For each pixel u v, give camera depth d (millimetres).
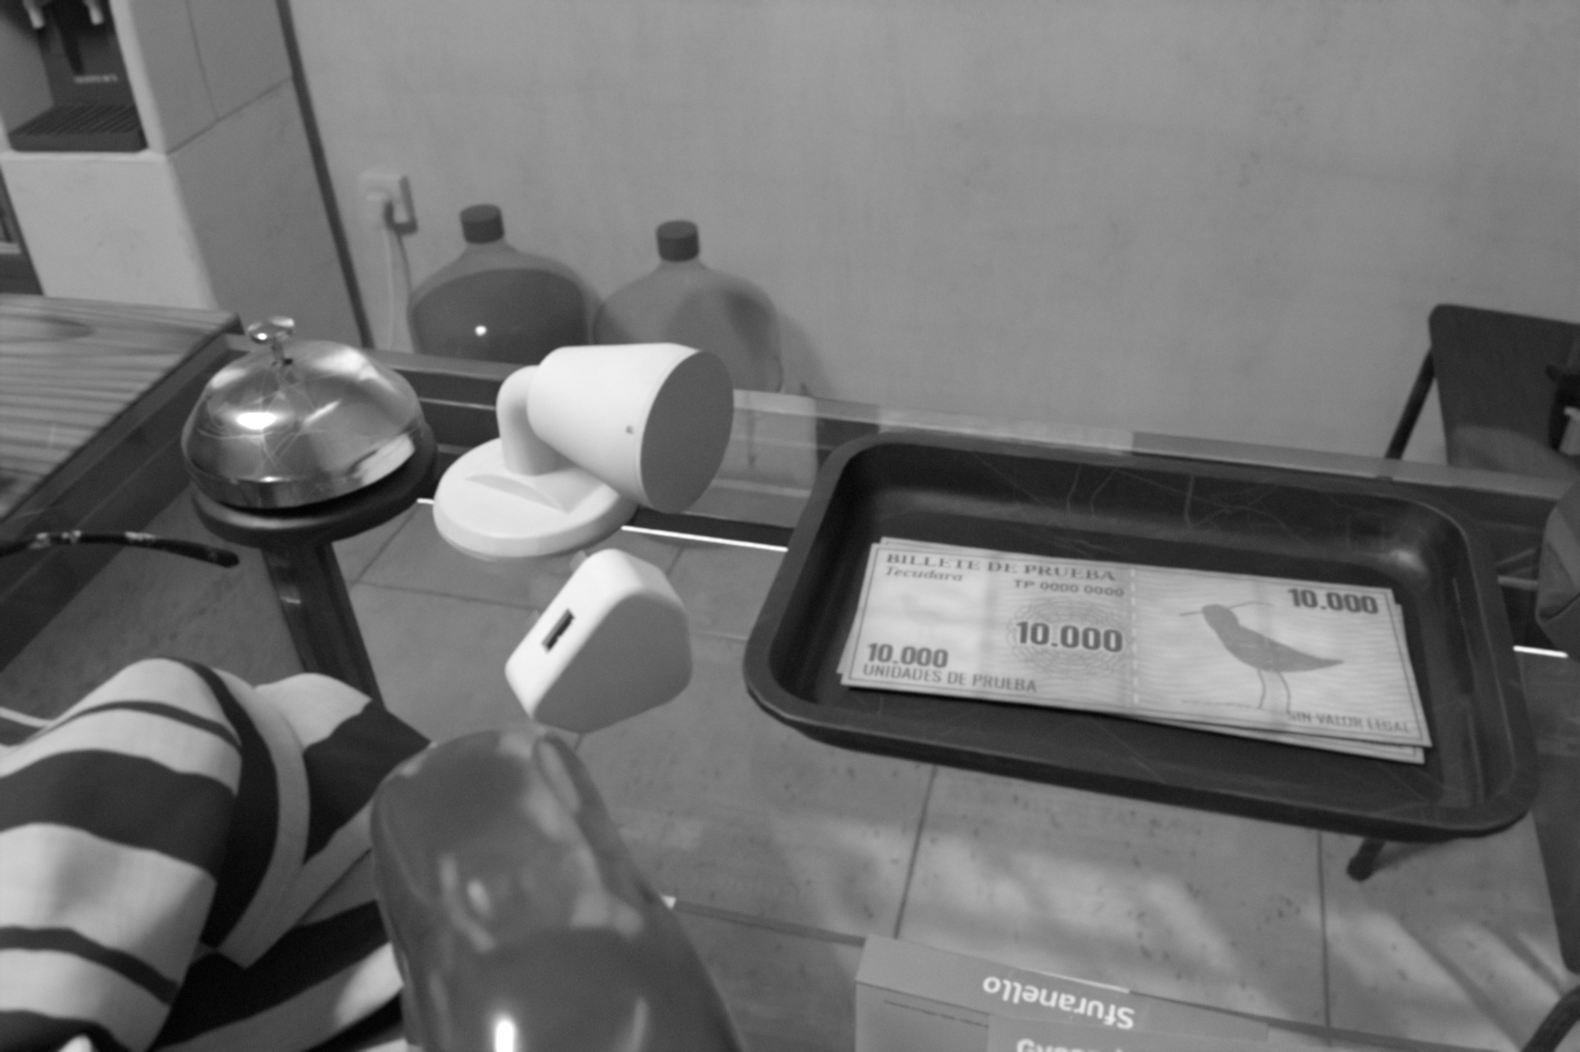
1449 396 1402
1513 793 299
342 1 1834
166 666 297
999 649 368
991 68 1667
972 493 426
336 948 296
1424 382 1630
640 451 365
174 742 271
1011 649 367
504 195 1968
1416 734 337
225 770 274
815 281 1923
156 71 1610
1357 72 1552
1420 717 342
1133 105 1650
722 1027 201
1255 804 303
